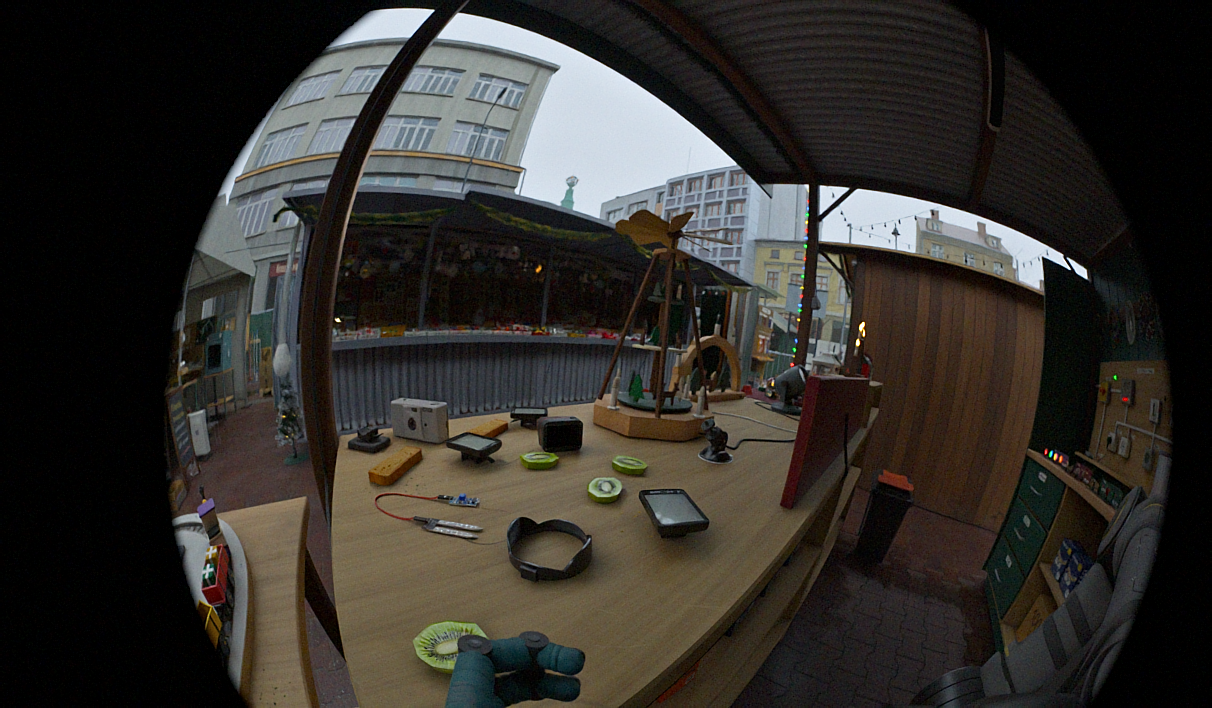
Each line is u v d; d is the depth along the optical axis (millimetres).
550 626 190
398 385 2629
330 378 334
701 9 481
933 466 2312
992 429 1894
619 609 220
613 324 6014
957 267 1891
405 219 1451
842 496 1402
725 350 1147
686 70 936
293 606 141
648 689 156
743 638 610
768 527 362
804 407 383
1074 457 821
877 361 2571
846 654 998
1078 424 792
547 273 3705
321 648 466
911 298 2260
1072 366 796
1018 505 1071
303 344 264
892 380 2503
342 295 3069
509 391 3765
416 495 301
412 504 283
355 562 173
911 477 2459
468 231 3170
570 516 336
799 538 374
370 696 80
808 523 398
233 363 1472
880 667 892
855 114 925
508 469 417
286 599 139
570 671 95
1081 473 562
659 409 619
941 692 164
